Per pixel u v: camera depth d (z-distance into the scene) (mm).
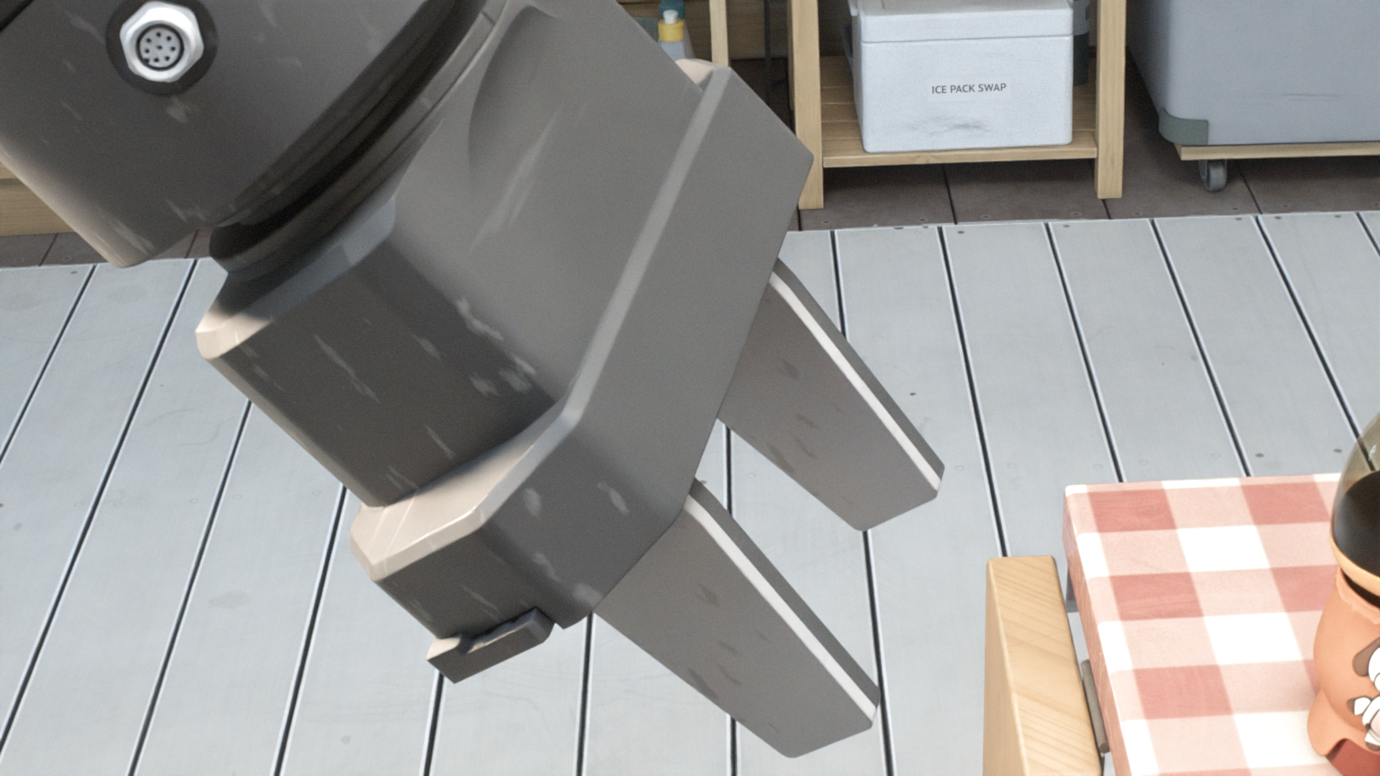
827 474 460
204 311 3063
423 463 384
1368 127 3130
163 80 345
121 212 364
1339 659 901
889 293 3013
